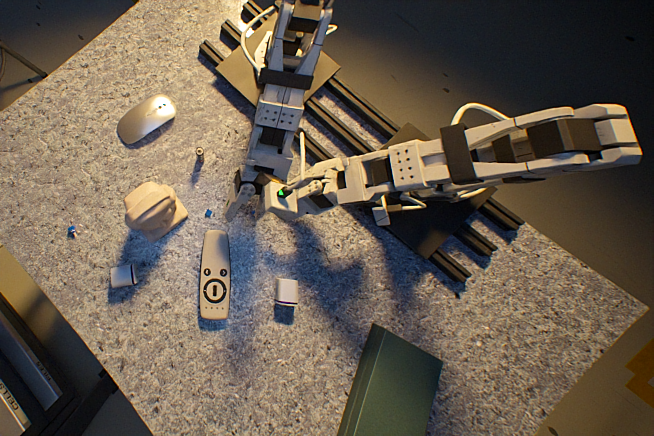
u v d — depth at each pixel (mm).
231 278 574
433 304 565
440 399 539
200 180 610
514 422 535
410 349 512
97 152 623
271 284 572
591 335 558
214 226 592
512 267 576
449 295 567
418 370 507
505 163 353
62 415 888
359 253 581
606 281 572
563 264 577
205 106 639
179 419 535
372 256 580
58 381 961
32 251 588
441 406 538
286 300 539
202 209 599
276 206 404
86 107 641
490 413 537
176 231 591
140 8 683
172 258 582
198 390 542
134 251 585
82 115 638
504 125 357
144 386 544
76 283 576
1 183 613
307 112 634
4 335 888
